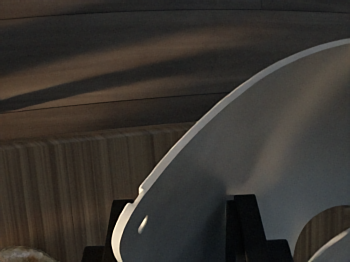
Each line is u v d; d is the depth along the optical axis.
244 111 0.102
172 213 0.107
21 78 0.943
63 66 0.956
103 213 0.248
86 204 0.245
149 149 0.247
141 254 0.099
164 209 0.099
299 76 0.106
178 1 0.980
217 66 1.029
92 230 0.248
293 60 0.097
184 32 0.997
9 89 0.942
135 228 0.087
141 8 0.966
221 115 0.092
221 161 0.114
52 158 0.236
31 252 0.232
